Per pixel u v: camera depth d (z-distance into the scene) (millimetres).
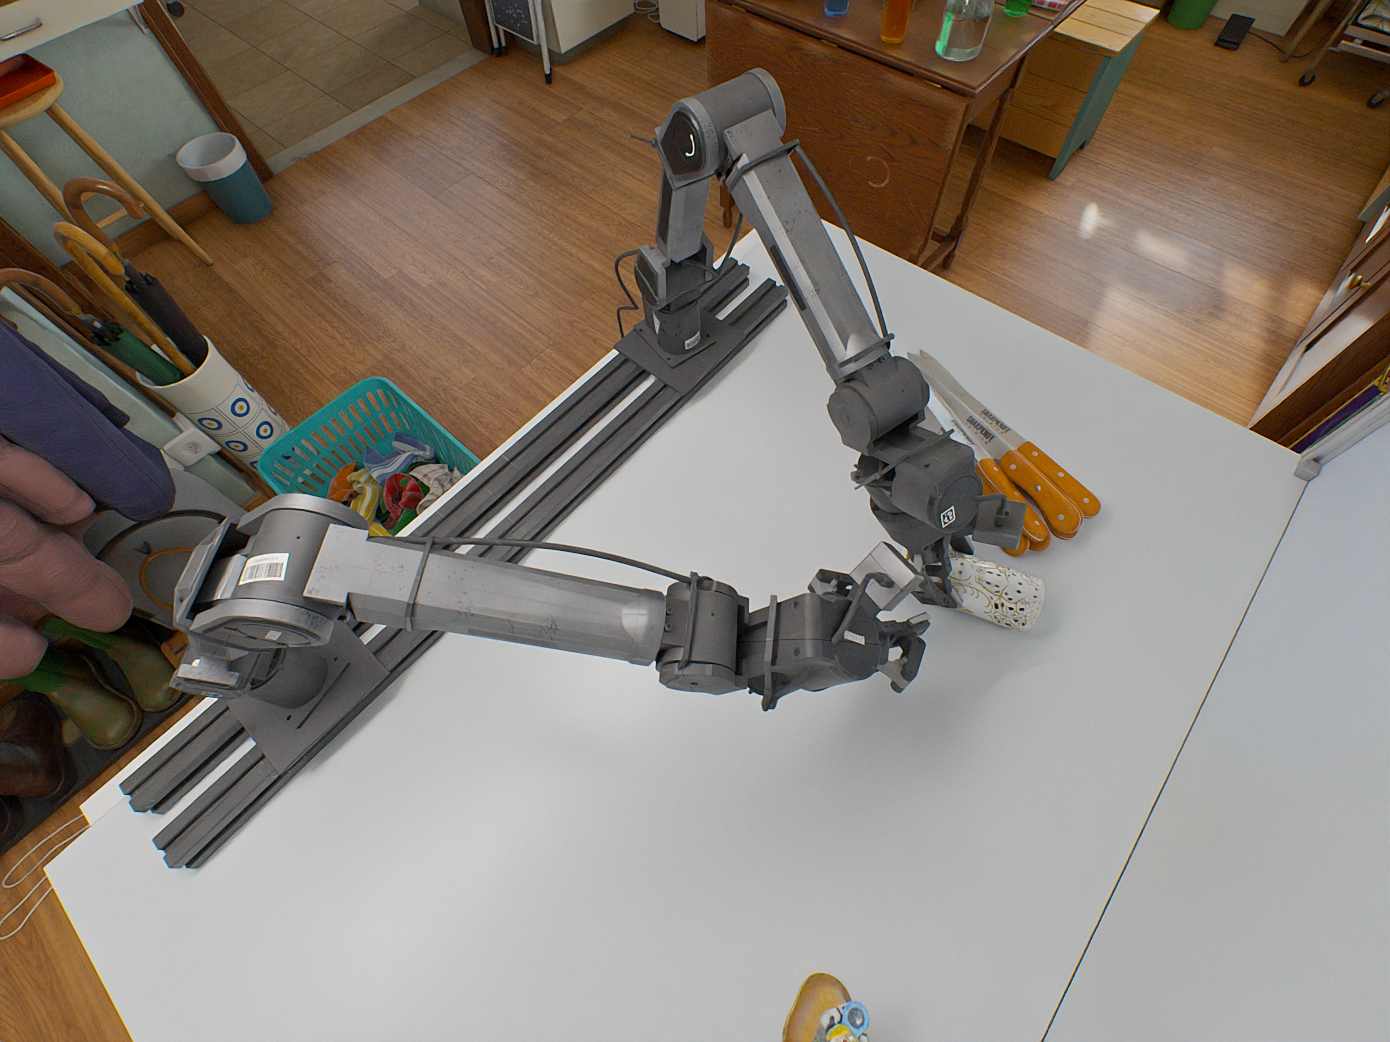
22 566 1016
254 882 668
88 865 683
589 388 921
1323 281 2114
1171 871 572
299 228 2476
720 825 676
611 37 3080
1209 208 2310
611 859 665
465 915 646
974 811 672
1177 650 744
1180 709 713
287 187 2607
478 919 644
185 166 2280
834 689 739
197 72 2281
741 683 478
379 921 647
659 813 684
